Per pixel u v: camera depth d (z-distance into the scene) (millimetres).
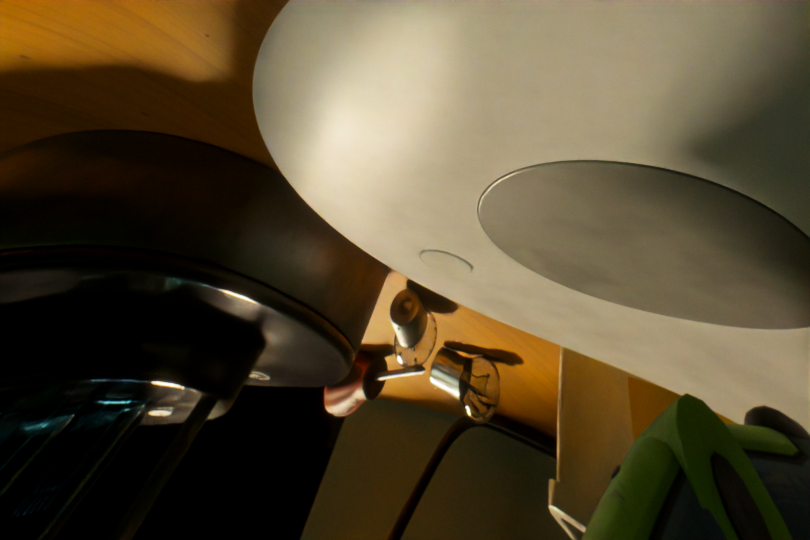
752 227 85
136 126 167
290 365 204
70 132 177
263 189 164
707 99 66
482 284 146
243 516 1460
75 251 144
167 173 158
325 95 90
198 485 1412
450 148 93
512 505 389
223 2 107
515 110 79
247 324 171
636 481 83
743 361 125
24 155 172
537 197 98
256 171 166
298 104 95
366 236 141
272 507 1514
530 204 101
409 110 87
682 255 99
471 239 123
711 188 80
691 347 132
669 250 99
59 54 139
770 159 71
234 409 1439
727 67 61
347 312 177
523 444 401
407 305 224
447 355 290
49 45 136
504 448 407
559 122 78
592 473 183
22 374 159
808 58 57
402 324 220
